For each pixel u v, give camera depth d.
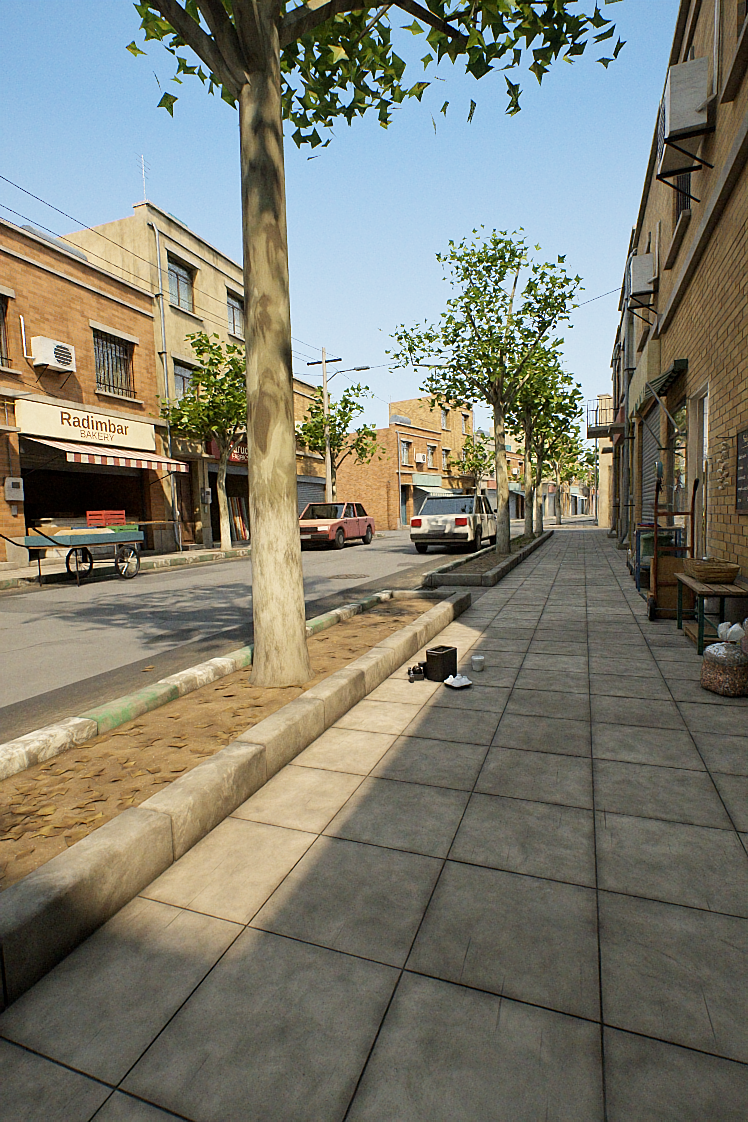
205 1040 1.042
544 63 4.059
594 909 1.351
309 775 2.097
